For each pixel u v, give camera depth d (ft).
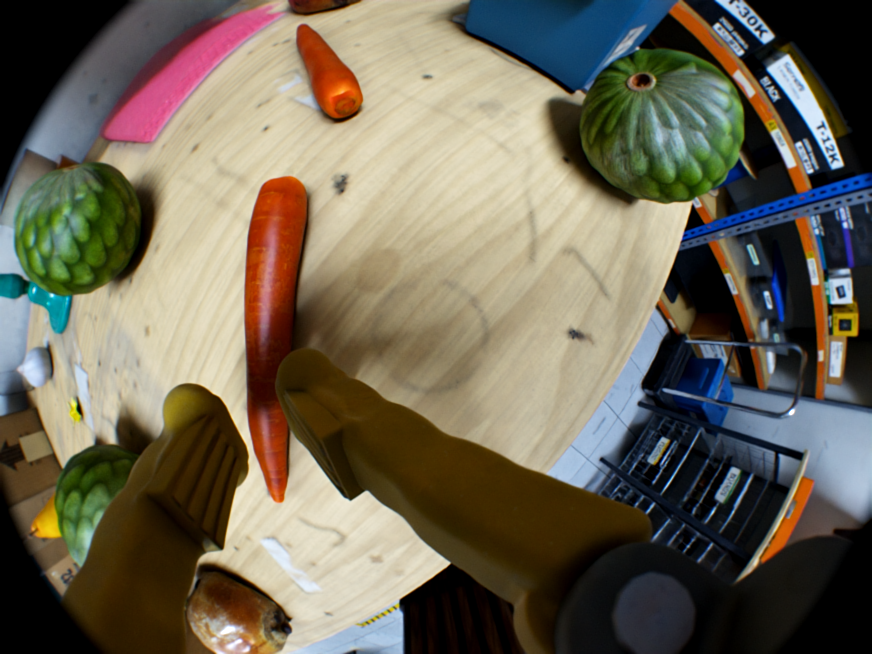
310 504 0.371
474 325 0.388
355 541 0.383
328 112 0.302
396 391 0.380
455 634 0.801
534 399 0.405
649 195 0.308
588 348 0.413
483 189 0.380
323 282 0.360
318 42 0.244
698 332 3.250
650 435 3.217
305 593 0.375
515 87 0.376
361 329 0.370
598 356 0.416
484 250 0.384
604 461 3.558
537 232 0.393
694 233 1.962
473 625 0.834
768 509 1.131
